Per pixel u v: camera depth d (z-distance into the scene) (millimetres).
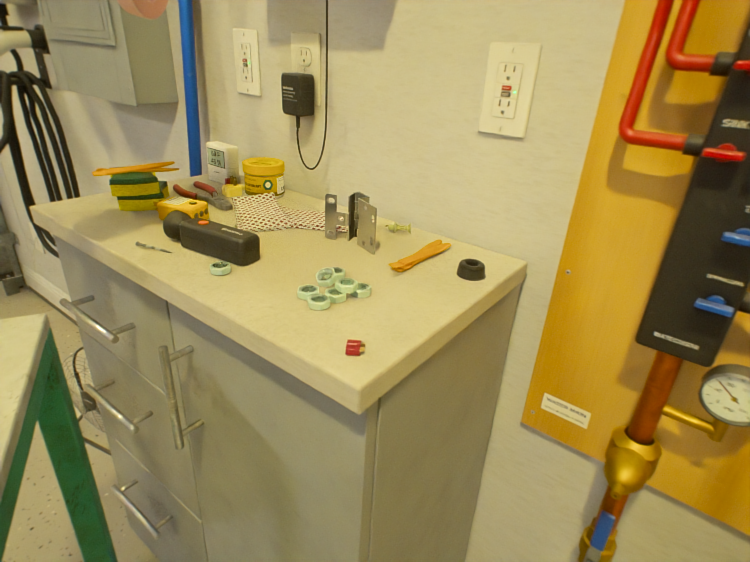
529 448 820
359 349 459
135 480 994
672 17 509
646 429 618
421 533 704
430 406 576
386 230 777
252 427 610
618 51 548
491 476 896
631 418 679
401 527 627
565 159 631
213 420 675
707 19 493
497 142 680
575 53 585
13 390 415
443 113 716
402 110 758
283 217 771
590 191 613
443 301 571
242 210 792
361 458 485
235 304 541
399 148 784
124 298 728
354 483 508
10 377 429
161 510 962
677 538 710
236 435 646
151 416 824
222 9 931
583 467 767
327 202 705
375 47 751
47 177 1611
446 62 688
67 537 1241
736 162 468
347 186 881
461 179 733
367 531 547
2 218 2218
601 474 752
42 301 2267
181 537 938
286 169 968
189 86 959
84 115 1428
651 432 619
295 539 637
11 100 1516
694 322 535
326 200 704
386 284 604
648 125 553
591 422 719
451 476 735
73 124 1492
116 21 985
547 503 835
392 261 668
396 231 775
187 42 928
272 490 632
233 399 617
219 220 779
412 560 709
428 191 777
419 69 717
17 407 398
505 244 723
